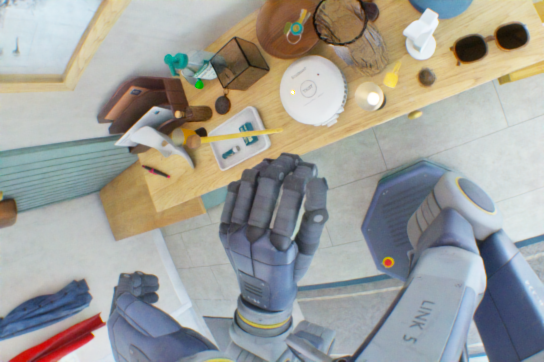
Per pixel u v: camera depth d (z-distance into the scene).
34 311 1.113
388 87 0.440
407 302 0.151
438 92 0.396
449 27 0.361
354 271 1.377
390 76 0.432
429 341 0.114
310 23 0.481
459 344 0.111
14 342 1.029
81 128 0.739
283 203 0.207
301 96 0.487
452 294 0.143
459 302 0.134
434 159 1.082
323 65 0.457
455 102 0.988
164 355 0.142
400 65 0.420
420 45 0.366
